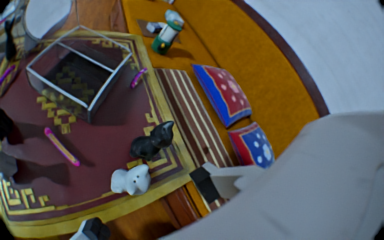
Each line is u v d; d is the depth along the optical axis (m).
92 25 0.977
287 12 0.685
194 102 0.675
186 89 0.685
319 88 0.671
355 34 0.316
